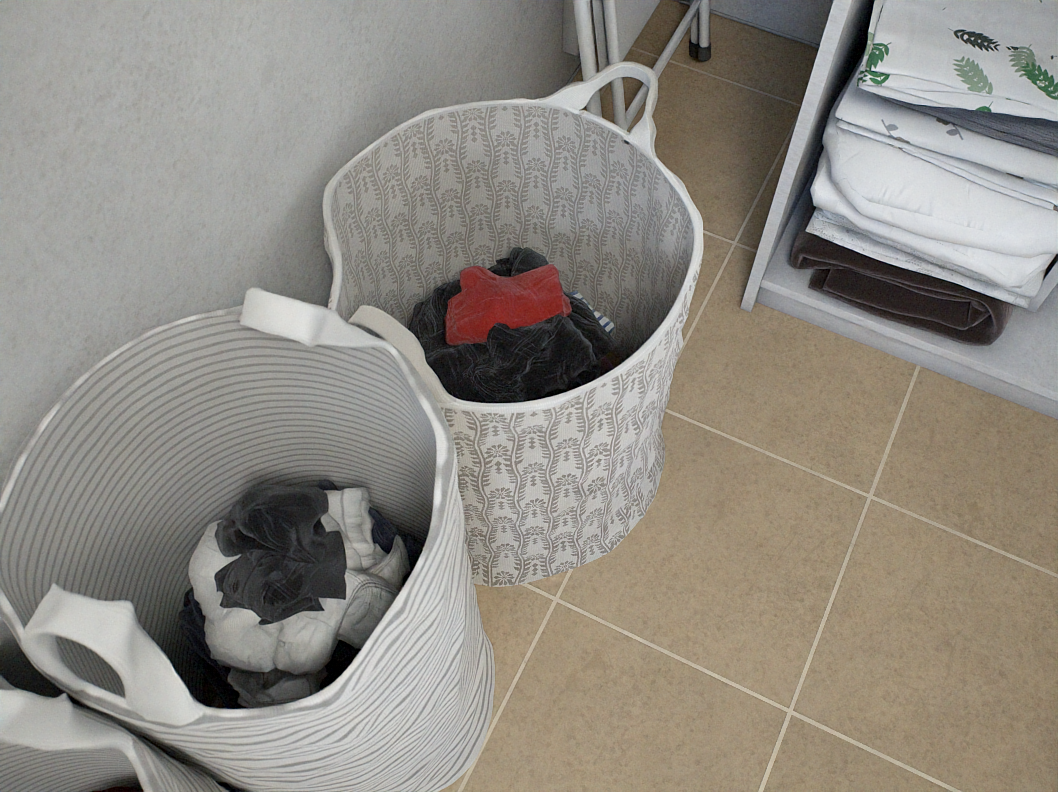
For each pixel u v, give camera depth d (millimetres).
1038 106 1101
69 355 898
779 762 1298
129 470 1004
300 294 1244
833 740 1310
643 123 1162
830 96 1356
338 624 963
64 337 883
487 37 1450
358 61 1150
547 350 1229
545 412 1008
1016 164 1188
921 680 1345
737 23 1927
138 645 693
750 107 1826
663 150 1780
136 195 895
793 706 1331
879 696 1335
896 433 1517
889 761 1298
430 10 1260
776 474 1487
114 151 848
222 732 781
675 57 1886
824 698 1335
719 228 1699
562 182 1298
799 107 1825
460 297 1233
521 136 1239
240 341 950
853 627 1379
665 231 1183
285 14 989
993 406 1537
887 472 1487
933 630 1376
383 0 1147
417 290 1440
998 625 1379
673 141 1790
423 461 1050
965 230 1242
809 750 1305
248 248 1095
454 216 1354
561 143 1239
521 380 1221
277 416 1082
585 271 1433
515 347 1208
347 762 949
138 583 1085
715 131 1800
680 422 1528
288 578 953
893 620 1383
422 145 1217
